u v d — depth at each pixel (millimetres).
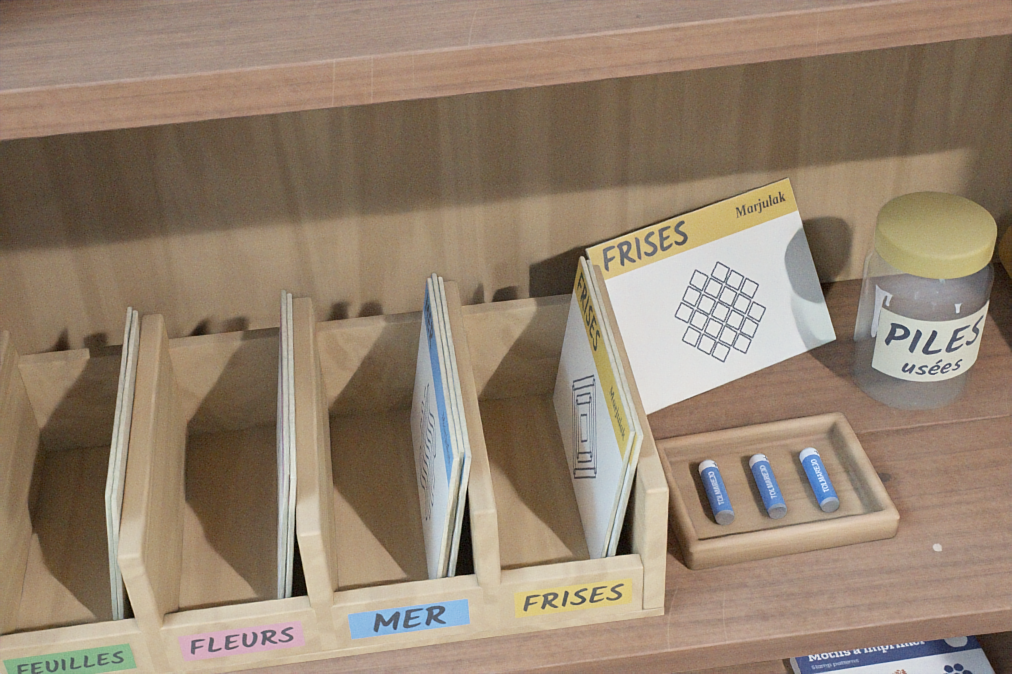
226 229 900
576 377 833
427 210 909
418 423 846
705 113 889
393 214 908
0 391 799
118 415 743
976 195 955
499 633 763
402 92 527
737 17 525
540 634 764
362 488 846
